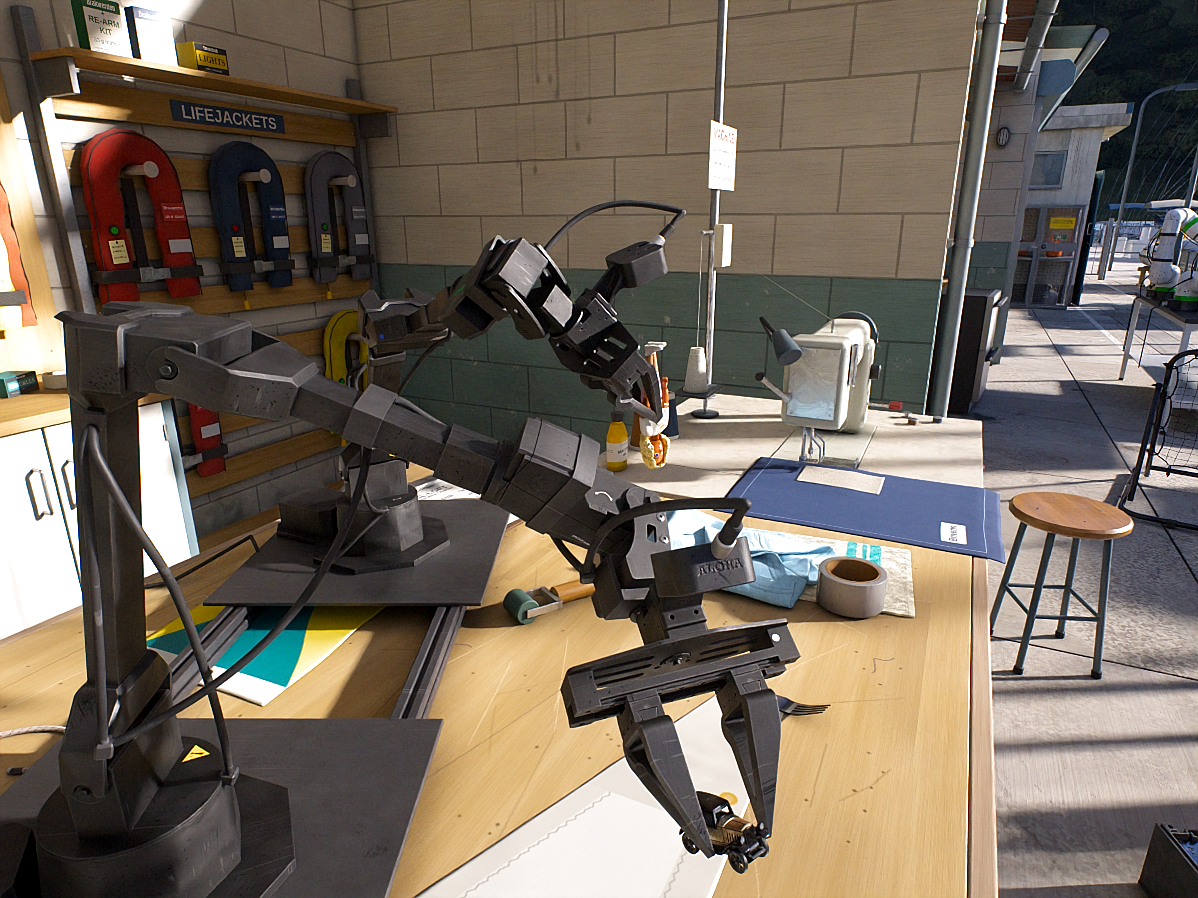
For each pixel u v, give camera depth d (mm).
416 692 814
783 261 2777
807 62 2554
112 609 484
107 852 497
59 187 2306
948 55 2368
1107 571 2119
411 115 3327
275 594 1006
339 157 3250
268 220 2973
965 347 5010
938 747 769
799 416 1550
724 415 2069
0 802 647
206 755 586
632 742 438
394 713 772
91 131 2412
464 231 3373
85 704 490
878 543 1252
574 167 3047
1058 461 4161
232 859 568
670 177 2880
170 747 573
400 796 653
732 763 747
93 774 485
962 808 690
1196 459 4187
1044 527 2089
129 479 483
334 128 3270
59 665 916
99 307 2479
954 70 2372
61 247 2378
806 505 1417
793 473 1585
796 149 2648
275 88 2717
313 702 845
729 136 2081
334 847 600
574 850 645
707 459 1692
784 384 1554
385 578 1050
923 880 615
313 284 3281
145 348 413
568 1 2866
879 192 2567
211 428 2853
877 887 609
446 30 3133
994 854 641
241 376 420
